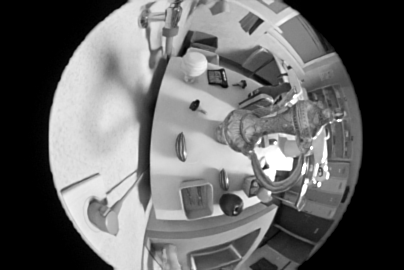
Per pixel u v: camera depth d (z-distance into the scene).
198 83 0.296
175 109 0.272
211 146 0.302
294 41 0.436
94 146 0.069
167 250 0.148
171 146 0.266
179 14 0.061
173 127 0.269
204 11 0.390
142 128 0.279
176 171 0.267
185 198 0.266
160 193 0.248
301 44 0.390
